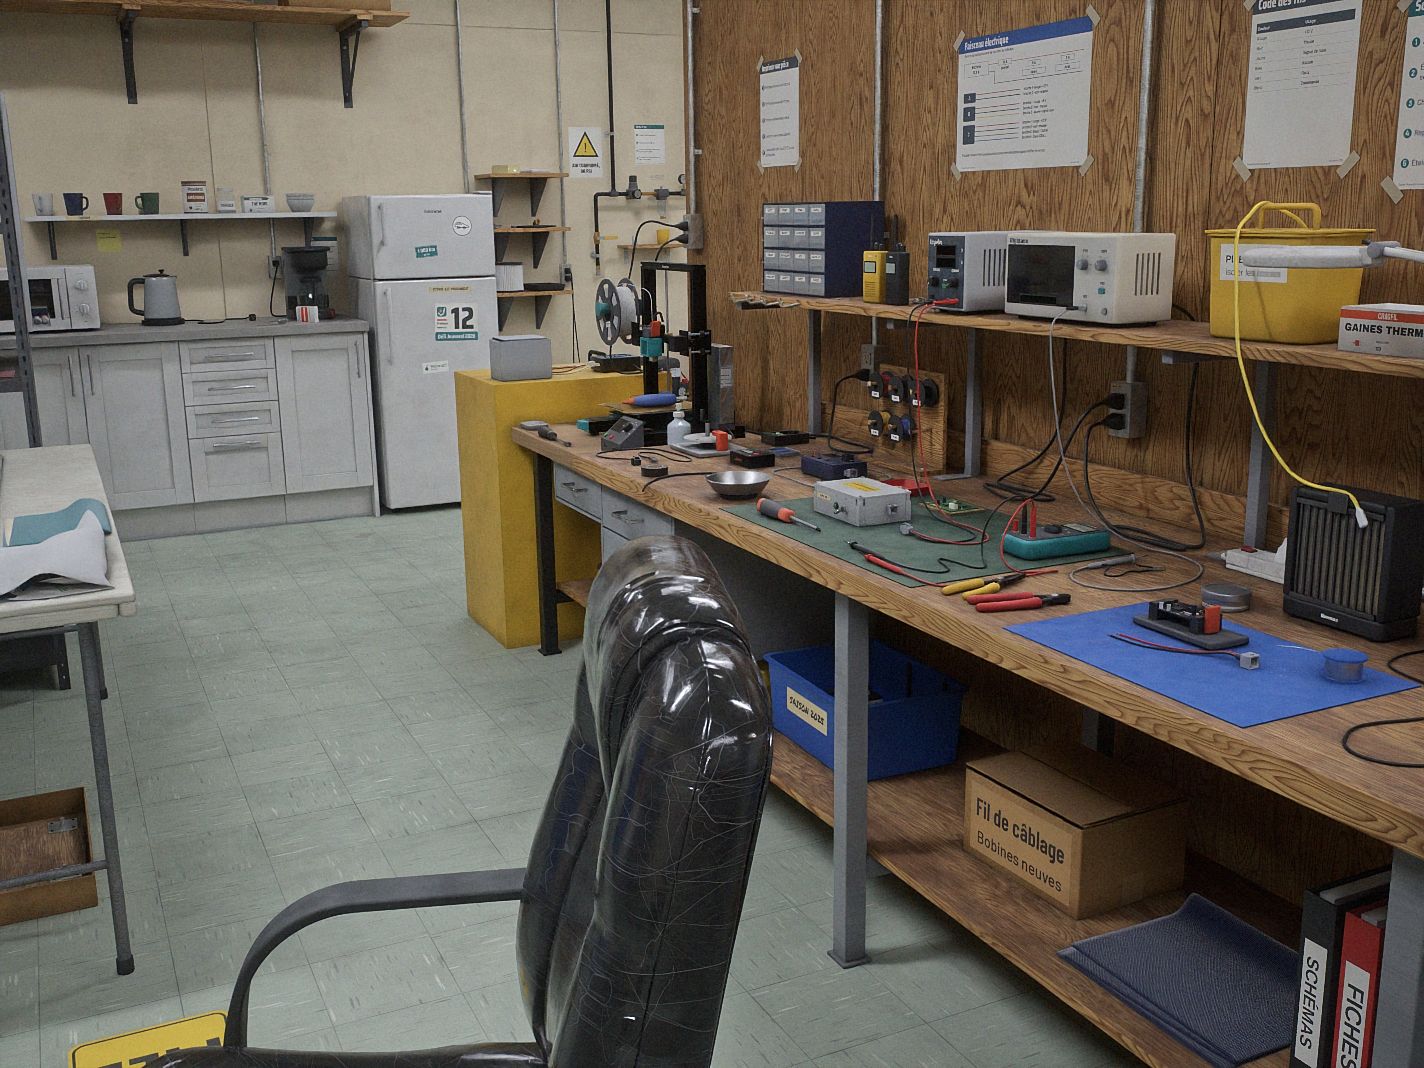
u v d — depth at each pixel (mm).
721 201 4149
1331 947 1720
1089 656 1828
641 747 921
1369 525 1856
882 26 3262
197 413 5953
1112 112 2635
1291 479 2349
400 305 6202
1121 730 2804
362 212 6205
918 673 3027
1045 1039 2317
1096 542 2364
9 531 2844
